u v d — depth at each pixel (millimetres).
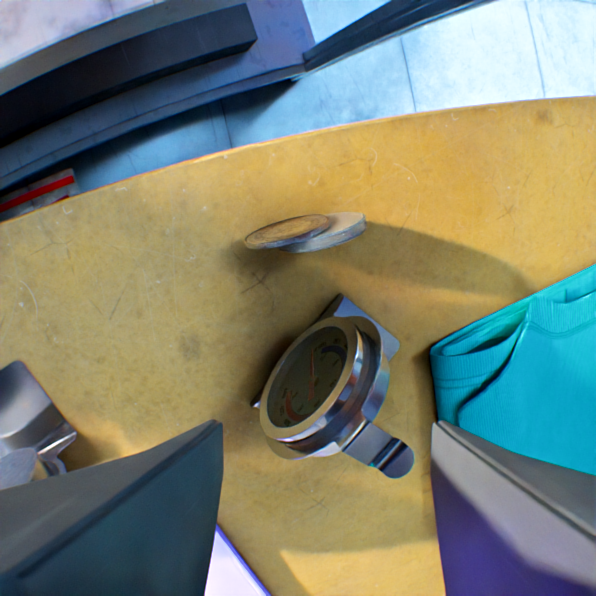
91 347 219
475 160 246
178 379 237
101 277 211
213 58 757
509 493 56
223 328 235
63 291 208
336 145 223
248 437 258
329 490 286
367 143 227
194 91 795
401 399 279
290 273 236
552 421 302
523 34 1085
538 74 1133
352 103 1029
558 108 252
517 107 244
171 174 207
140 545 53
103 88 662
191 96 798
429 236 252
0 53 150
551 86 1155
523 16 1068
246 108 972
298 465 273
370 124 225
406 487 304
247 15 687
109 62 651
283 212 226
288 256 234
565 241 282
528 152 254
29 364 212
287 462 270
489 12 1041
